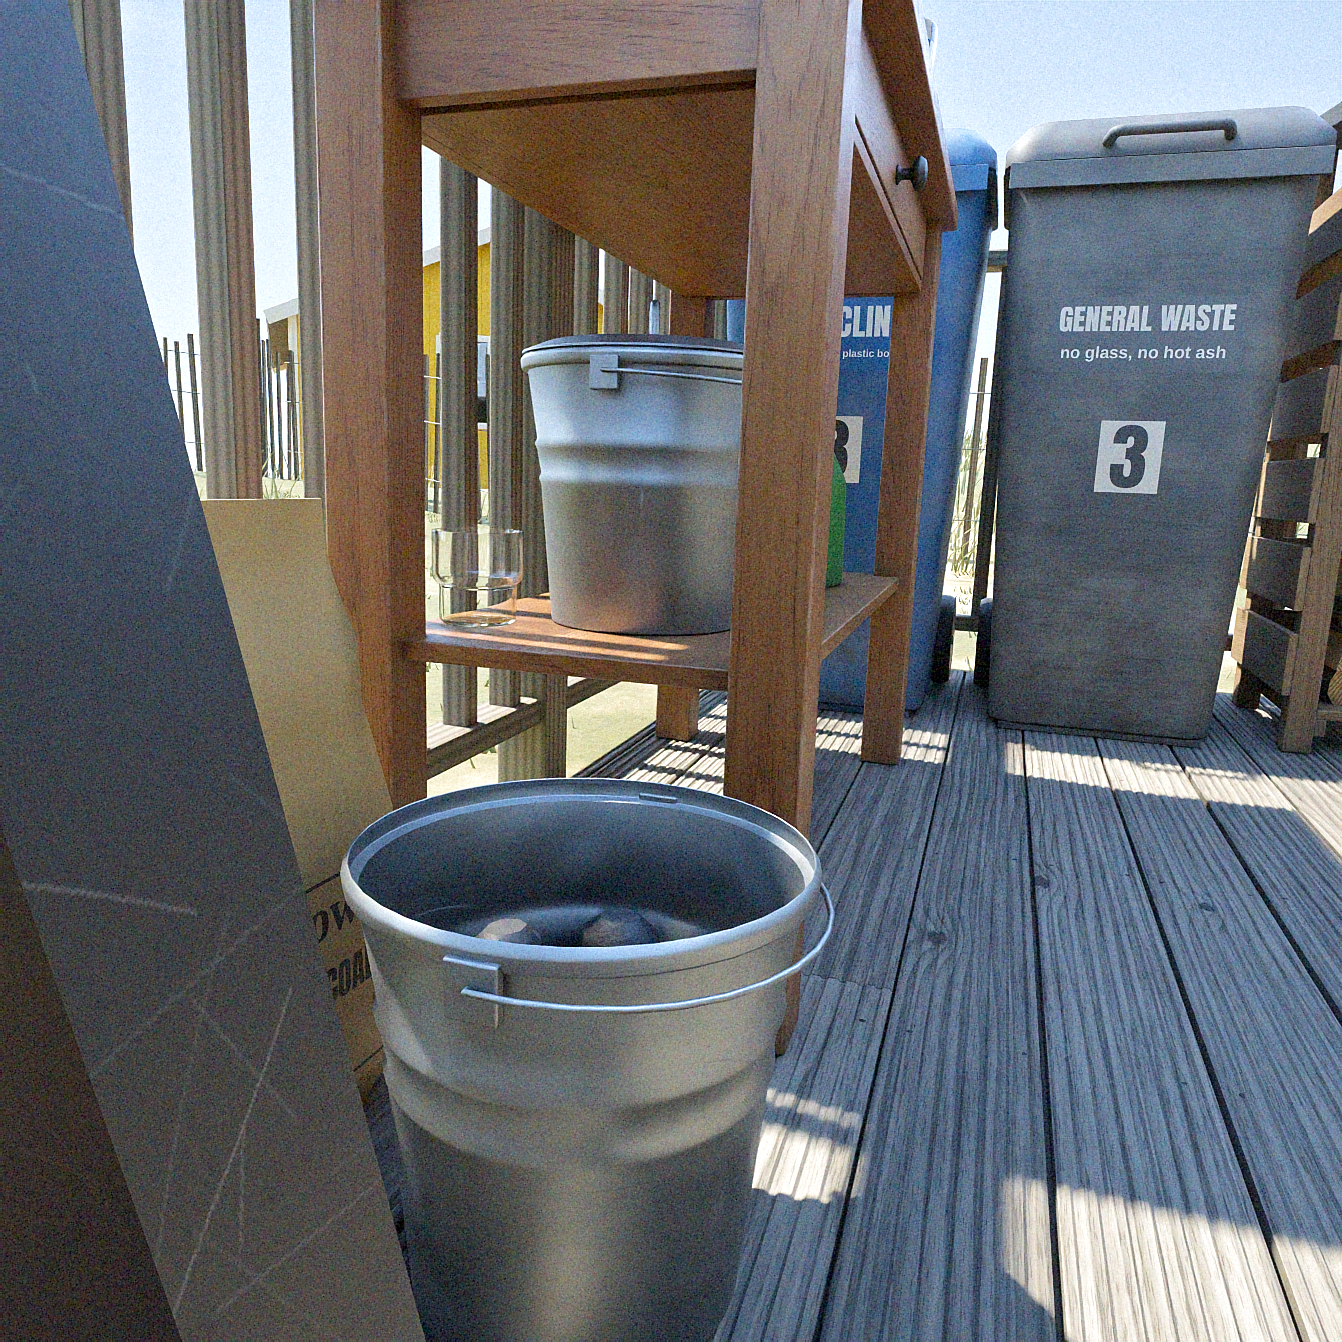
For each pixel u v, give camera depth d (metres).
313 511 0.718
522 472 1.341
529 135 0.871
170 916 0.071
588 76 0.750
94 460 0.067
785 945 0.500
